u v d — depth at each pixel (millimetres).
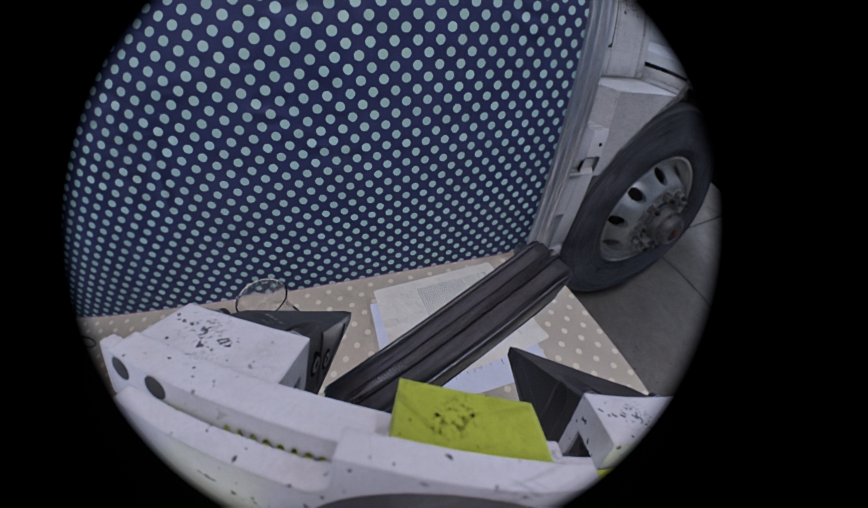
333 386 123
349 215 528
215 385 57
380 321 547
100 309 531
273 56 354
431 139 472
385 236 576
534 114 483
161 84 339
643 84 828
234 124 393
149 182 410
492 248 666
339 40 360
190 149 398
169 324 74
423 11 359
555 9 383
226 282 560
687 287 1468
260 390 59
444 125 462
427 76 411
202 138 393
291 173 456
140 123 359
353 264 603
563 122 502
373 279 634
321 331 98
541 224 614
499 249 674
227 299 588
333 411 58
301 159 446
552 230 993
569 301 567
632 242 1192
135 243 464
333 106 410
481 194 564
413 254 623
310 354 86
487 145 501
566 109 489
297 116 407
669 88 793
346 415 58
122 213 427
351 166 471
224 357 68
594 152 792
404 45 380
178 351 64
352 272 617
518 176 556
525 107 472
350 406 60
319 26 346
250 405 55
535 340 498
